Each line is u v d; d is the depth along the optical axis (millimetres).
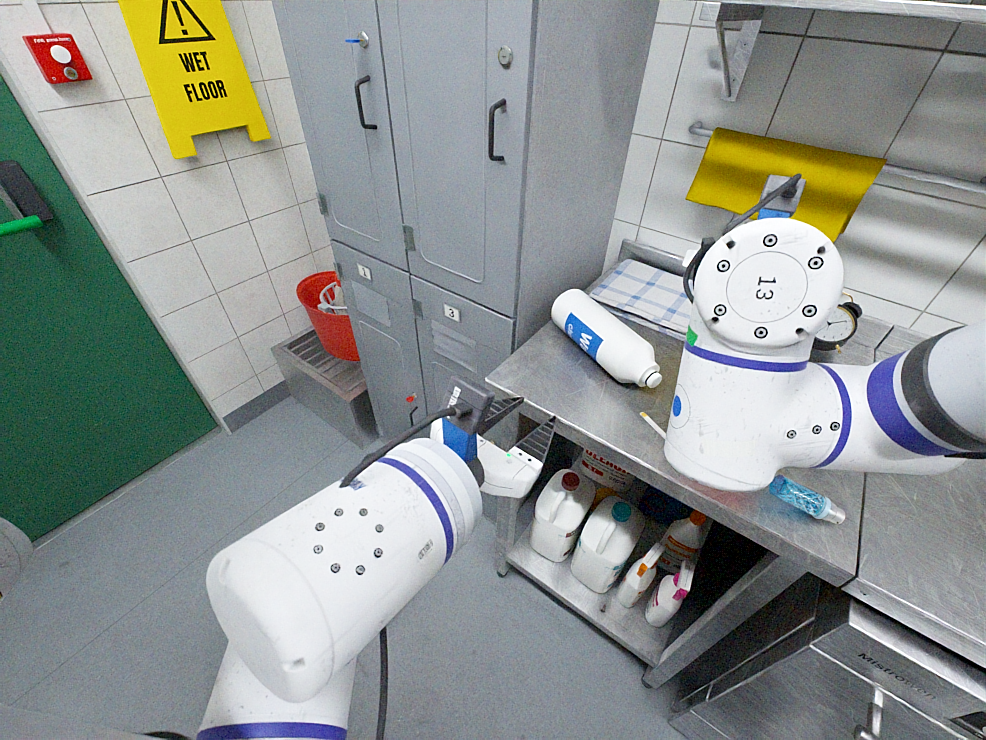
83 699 1100
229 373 1662
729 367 346
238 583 218
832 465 372
